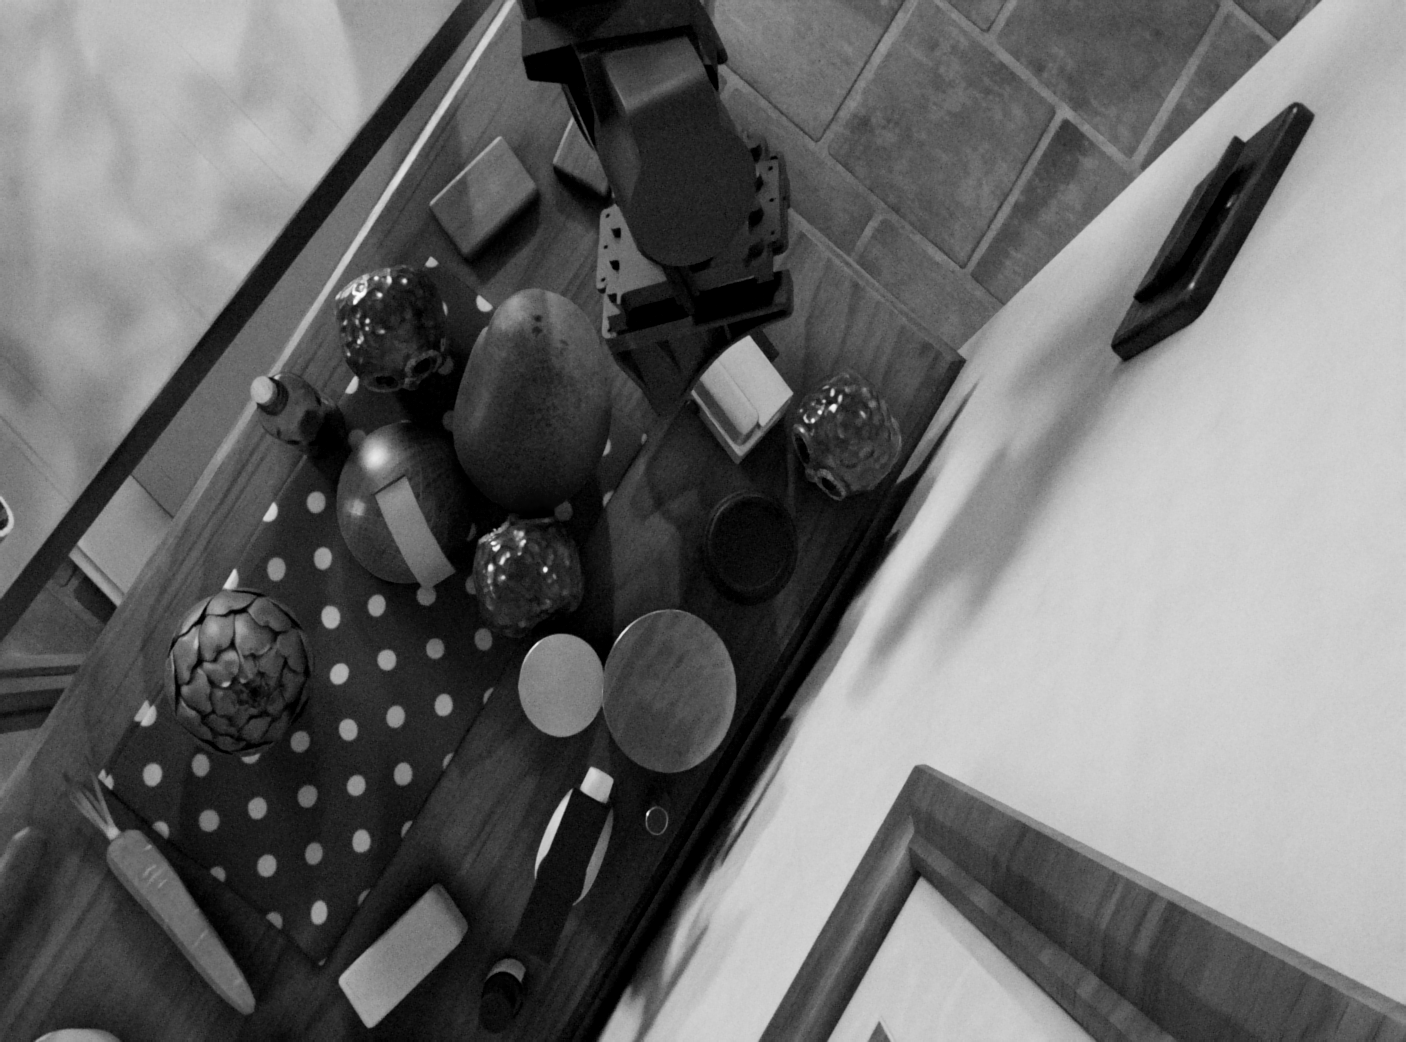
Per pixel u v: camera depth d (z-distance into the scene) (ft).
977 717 1.410
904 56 5.679
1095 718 1.063
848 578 3.373
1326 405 0.971
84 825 2.863
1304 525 0.888
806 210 5.608
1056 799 1.044
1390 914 0.574
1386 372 0.902
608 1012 3.030
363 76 3.004
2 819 2.853
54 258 2.933
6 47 2.956
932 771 1.243
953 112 5.678
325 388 2.956
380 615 2.927
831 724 2.314
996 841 0.951
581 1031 3.341
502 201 2.952
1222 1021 0.557
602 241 2.114
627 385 3.001
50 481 2.903
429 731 2.918
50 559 2.994
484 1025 2.653
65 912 2.849
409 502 2.782
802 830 2.007
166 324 2.940
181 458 4.566
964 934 1.024
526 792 2.929
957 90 5.685
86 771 2.871
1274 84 1.796
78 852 2.859
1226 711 0.841
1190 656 0.948
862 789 1.761
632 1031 2.507
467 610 2.940
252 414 2.942
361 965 2.776
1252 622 0.880
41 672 3.546
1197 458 1.192
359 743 2.906
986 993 0.915
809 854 1.853
